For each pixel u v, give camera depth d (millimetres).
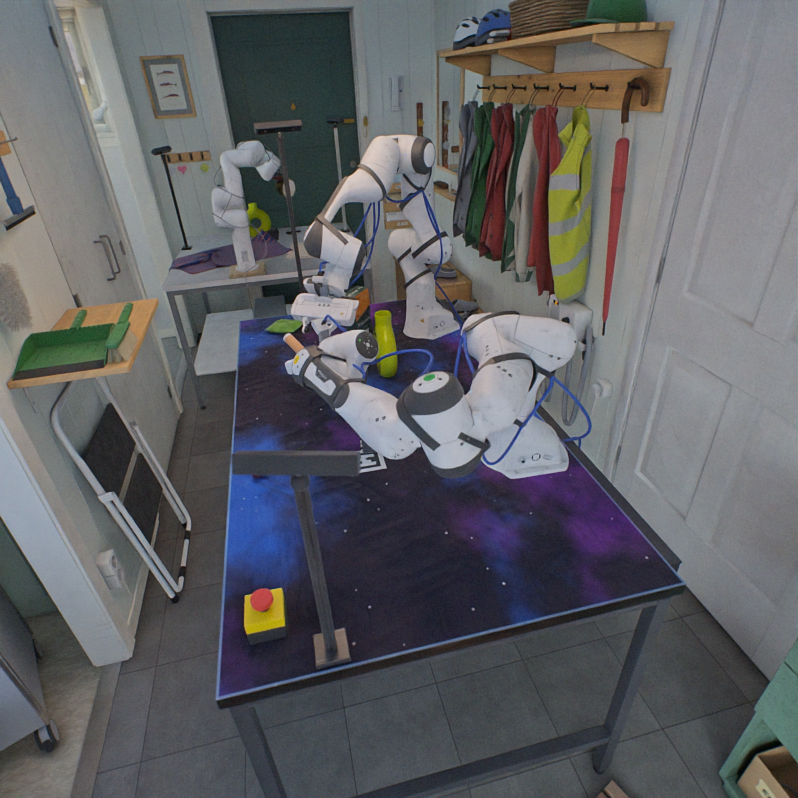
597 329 2190
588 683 1631
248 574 1062
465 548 1092
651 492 2019
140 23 3099
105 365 1375
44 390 1509
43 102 1852
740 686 1601
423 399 904
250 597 921
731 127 1431
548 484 1248
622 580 1005
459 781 1238
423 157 1562
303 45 3393
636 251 1872
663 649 1714
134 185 3295
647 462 2020
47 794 1444
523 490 1235
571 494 1215
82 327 1485
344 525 1166
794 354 1348
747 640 1664
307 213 3932
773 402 1431
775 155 1314
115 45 3039
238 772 1467
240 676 878
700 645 1720
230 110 3482
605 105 1875
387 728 1547
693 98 1508
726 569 1702
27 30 1818
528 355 1041
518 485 1251
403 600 991
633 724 1523
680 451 1828
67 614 1608
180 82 3275
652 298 1825
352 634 935
